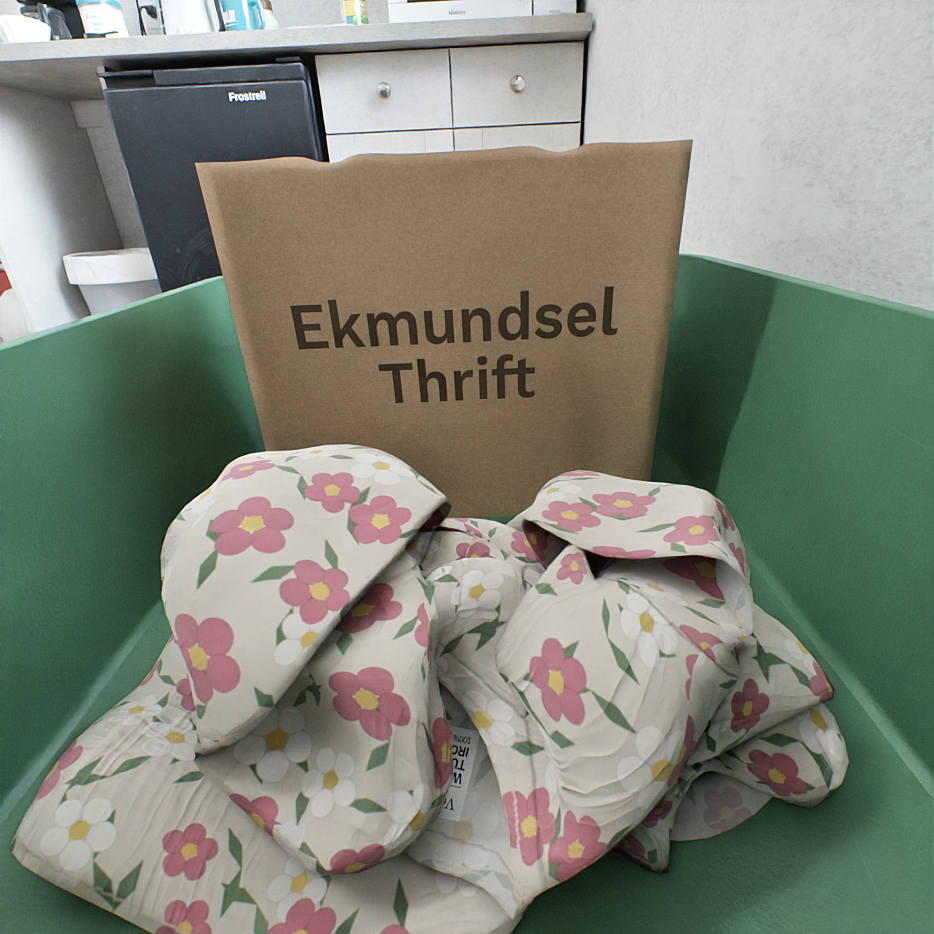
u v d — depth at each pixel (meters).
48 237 1.544
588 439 0.471
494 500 0.494
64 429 0.344
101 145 1.738
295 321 0.419
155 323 0.453
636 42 0.908
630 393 0.449
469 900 0.222
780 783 0.245
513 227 0.390
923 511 0.278
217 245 0.388
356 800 0.220
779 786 0.244
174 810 0.236
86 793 0.230
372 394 0.446
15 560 0.298
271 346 0.425
